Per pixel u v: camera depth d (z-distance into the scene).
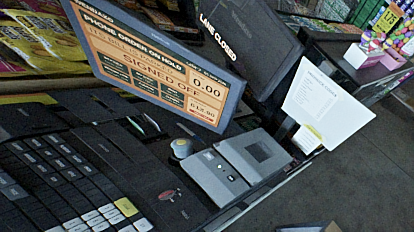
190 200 0.506
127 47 0.460
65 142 0.491
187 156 0.551
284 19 0.623
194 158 0.504
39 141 0.479
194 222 0.486
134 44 0.448
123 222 0.453
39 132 0.508
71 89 0.638
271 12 0.435
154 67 0.479
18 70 0.573
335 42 0.616
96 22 0.438
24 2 0.673
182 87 0.500
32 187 0.445
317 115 0.525
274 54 0.455
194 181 0.544
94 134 0.515
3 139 0.487
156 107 0.718
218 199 0.485
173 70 0.468
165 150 0.587
